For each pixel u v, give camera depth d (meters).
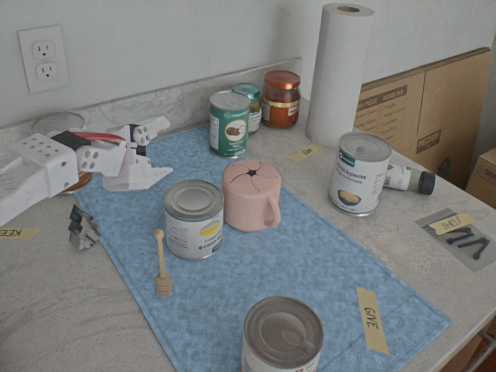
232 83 0.958
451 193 0.760
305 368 0.366
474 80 1.593
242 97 0.821
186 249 0.589
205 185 0.628
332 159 0.845
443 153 1.623
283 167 0.816
